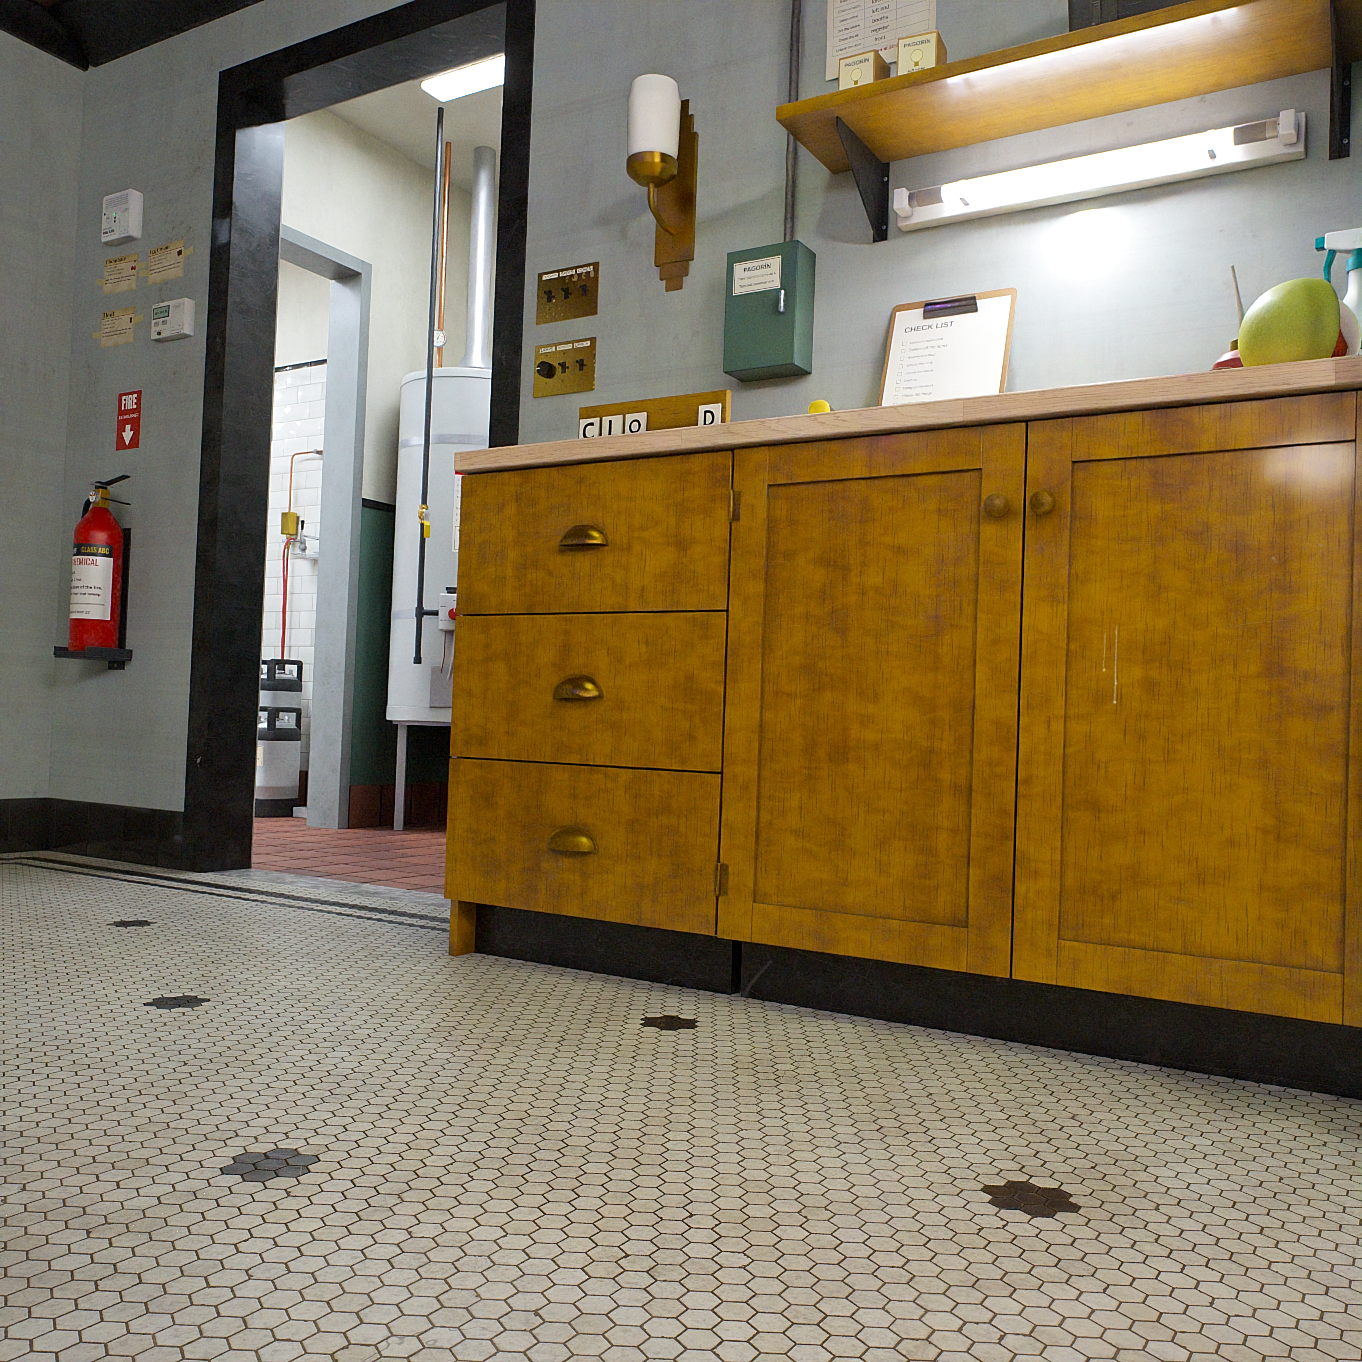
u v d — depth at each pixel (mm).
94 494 3347
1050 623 1676
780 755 1887
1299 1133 1385
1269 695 1541
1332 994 1484
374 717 4650
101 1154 1188
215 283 3263
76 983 1900
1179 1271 1014
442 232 4601
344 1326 874
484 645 2188
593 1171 1190
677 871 1963
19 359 3469
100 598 3315
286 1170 1164
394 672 4468
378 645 4661
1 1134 1232
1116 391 1625
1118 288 2067
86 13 3442
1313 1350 890
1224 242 1985
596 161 2641
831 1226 1080
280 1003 1820
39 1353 823
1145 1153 1300
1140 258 2051
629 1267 984
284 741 4903
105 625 3324
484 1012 1810
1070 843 1658
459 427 4377
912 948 1758
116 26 3458
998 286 2174
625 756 2024
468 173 4874
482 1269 971
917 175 2261
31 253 3494
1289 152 1910
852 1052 1662
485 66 3976
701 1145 1274
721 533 1948
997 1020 1762
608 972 2108
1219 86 1980
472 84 4081
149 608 3359
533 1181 1159
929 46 2075
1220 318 1983
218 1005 1794
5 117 3424
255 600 3327
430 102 4318
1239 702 1558
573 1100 1409
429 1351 844
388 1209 1082
